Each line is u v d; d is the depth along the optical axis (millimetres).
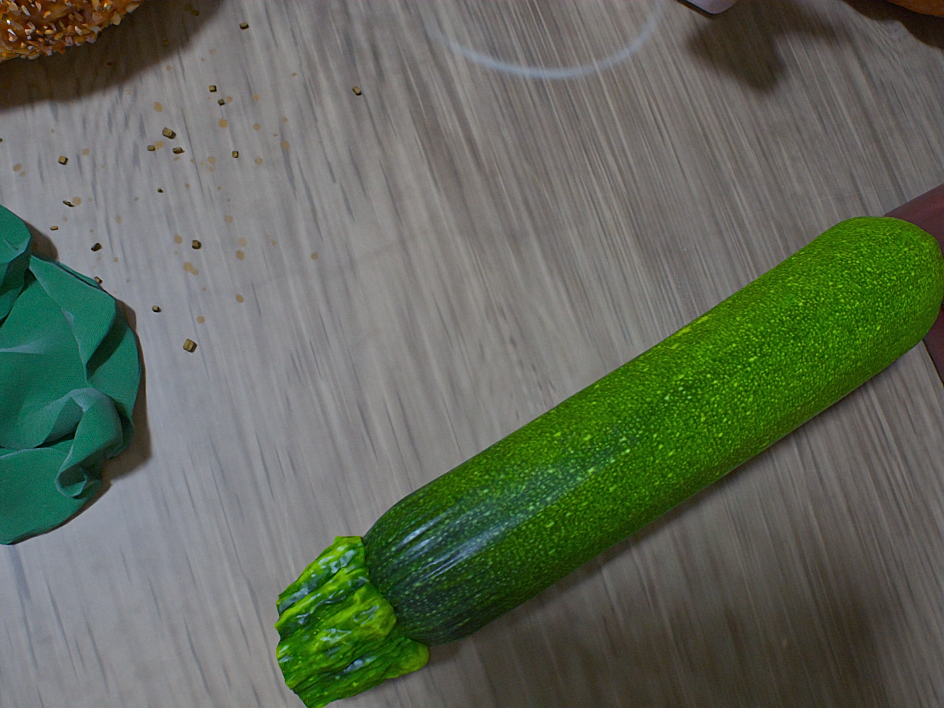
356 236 191
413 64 205
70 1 159
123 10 172
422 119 202
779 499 205
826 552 205
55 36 163
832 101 239
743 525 201
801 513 206
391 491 181
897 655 205
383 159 197
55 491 160
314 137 194
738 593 197
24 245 163
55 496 160
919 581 211
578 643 184
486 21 213
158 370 174
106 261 176
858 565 207
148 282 177
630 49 223
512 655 180
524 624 182
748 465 205
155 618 163
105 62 185
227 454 174
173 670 162
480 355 193
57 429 158
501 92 210
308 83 197
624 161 214
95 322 165
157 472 169
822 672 198
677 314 209
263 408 178
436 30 209
